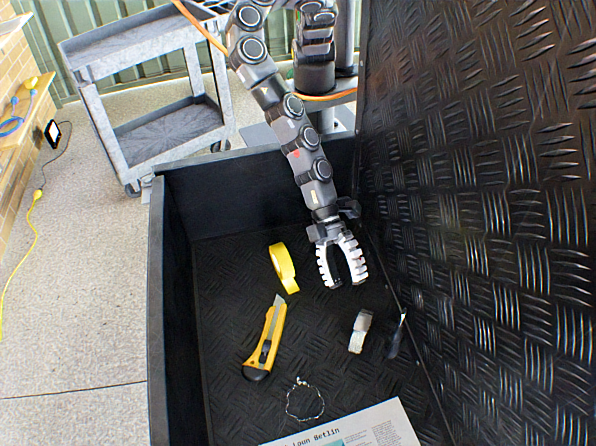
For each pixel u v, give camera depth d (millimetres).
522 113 283
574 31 209
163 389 421
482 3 293
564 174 251
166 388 423
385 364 637
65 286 1763
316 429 571
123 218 2049
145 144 2177
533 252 302
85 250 1909
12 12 2201
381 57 537
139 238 1953
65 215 2081
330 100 922
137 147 2162
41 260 1870
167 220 625
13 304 1690
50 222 2049
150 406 408
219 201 759
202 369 640
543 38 239
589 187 230
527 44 256
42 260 1870
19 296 1722
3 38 1755
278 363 646
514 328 344
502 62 291
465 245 416
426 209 499
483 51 312
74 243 1942
